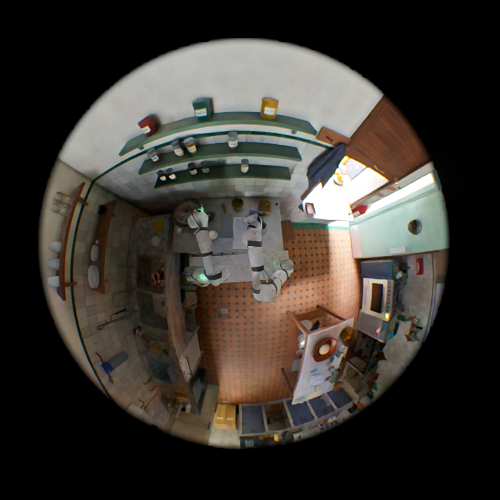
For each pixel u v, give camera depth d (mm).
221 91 222
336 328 939
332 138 378
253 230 518
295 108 284
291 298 1821
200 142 489
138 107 173
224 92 228
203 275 642
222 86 200
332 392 961
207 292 1817
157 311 1163
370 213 1455
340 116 244
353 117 215
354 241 1917
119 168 461
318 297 1820
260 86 203
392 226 971
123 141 297
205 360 1540
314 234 2039
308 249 1983
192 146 433
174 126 304
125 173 531
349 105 168
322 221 1870
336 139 374
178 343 932
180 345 955
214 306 1776
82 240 398
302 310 1777
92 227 496
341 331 926
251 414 896
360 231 1733
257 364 1549
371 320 1289
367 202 970
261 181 903
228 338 1665
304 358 884
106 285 610
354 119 222
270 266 1139
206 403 858
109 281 656
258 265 517
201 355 1447
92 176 375
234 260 1143
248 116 312
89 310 357
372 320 1264
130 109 160
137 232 1071
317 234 2041
